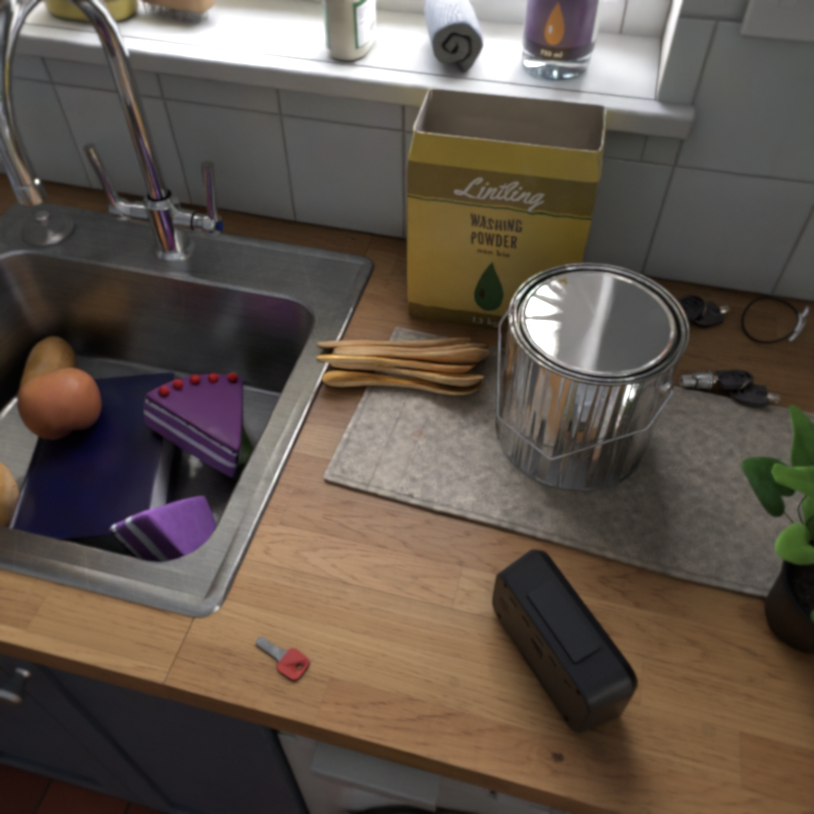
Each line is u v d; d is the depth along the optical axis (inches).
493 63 33.24
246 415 40.76
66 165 41.85
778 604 24.51
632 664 25.04
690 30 28.75
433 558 27.60
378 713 24.10
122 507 34.13
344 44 32.82
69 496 34.72
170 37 35.11
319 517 28.77
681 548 27.59
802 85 29.19
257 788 36.64
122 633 25.91
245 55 33.94
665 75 30.16
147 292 39.00
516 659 25.17
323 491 29.53
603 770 22.98
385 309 36.18
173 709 31.08
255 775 34.70
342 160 36.93
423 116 31.06
